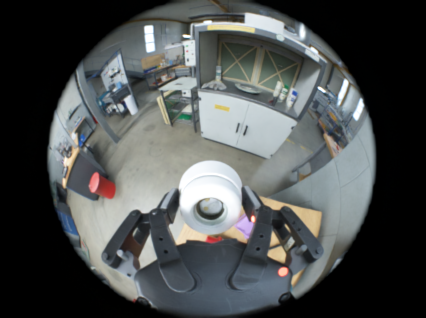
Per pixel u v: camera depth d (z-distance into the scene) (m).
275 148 1.137
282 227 0.061
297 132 1.902
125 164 1.364
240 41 0.562
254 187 1.240
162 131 1.748
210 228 0.087
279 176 1.316
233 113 1.000
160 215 0.063
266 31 0.195
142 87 3.708
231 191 0.086
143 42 2.521
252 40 0.501
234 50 0.708
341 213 0.132
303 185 0.570
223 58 0.850
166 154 1.480
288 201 0.692
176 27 3.144
